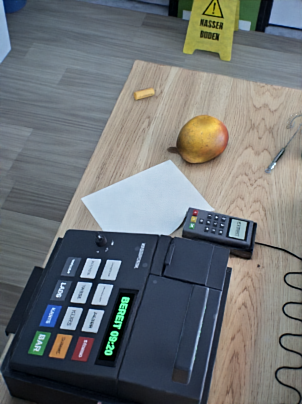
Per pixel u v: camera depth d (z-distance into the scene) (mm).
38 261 2406
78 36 3511
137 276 1078
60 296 1082
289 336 1208
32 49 3402
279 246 1364
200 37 3360
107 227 1380
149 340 986
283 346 1188
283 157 1566
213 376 1143
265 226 1403
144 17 3684
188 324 860
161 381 939
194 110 1681
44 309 1071
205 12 3273
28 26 3562
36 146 2860
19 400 1095
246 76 3313
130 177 1492
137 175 1498
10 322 1113
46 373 998
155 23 3643
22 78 3215
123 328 1002
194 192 1467
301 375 1151
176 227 1380
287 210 1440
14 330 1102
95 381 969
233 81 1782
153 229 1382
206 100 1714
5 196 2635
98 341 996
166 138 1597
